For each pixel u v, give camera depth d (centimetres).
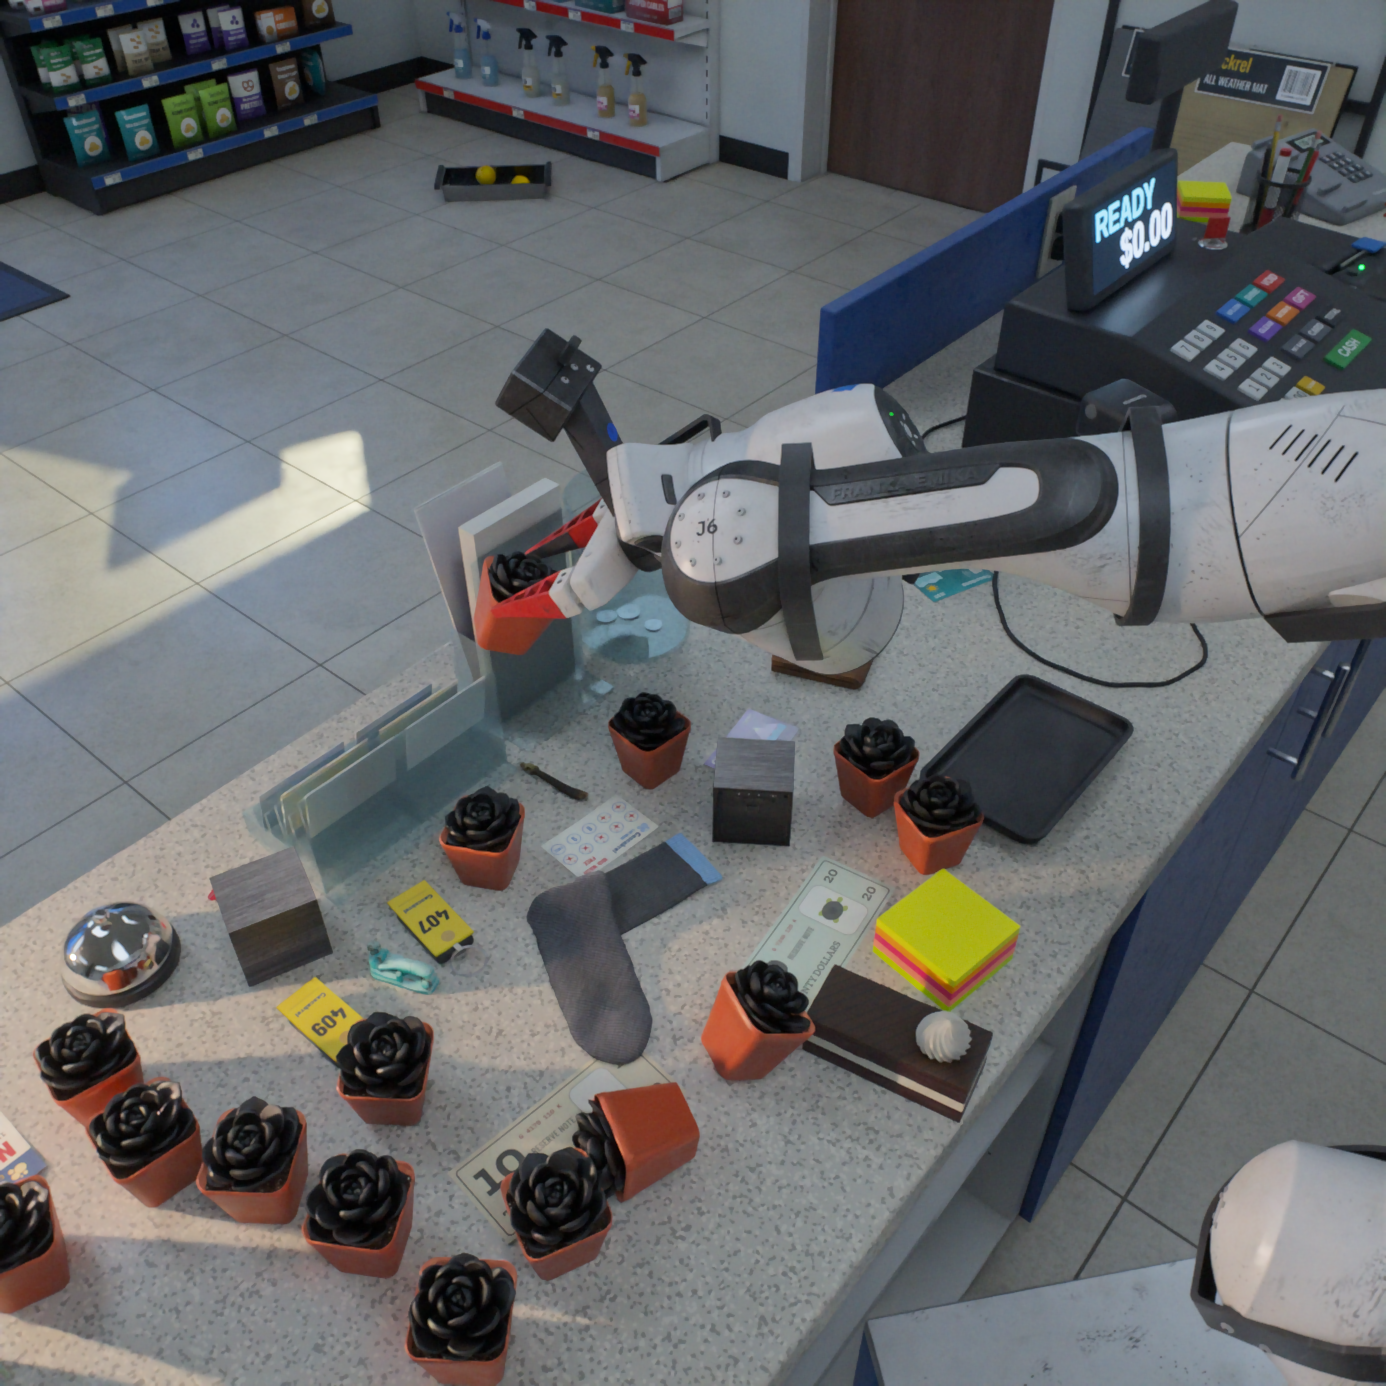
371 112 531.9
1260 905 217.0
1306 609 65.2
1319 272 150.4
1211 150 368.7
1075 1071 142.1
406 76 583.5
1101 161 187.9
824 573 69.0
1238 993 203.5
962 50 432.7
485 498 112.0
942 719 117.2
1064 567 65.4
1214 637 126.0
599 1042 90.9
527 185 468.9
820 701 119.3
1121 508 63.8
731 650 125.2
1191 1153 182.8
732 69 478.3
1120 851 104.8
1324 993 203.4
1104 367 137.1
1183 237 153.8
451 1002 94.1
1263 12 354.7
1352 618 61.9
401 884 102.8
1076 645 125.3
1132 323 136.1
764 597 70.2
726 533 70.4
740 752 104.8
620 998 93.7
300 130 510.6
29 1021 93.3
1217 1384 87.8
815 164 486.6
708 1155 84.7
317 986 93.6
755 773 102.9
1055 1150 152.5
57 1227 77.8
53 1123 87.0
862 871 103.4
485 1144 85.4
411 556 298.3
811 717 117.6
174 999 94.6
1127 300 140.5
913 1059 85.4
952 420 158.2
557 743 115.3
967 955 92.0
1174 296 141.1
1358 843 227.5
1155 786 110.4
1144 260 144.5
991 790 109.8
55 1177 84.1
